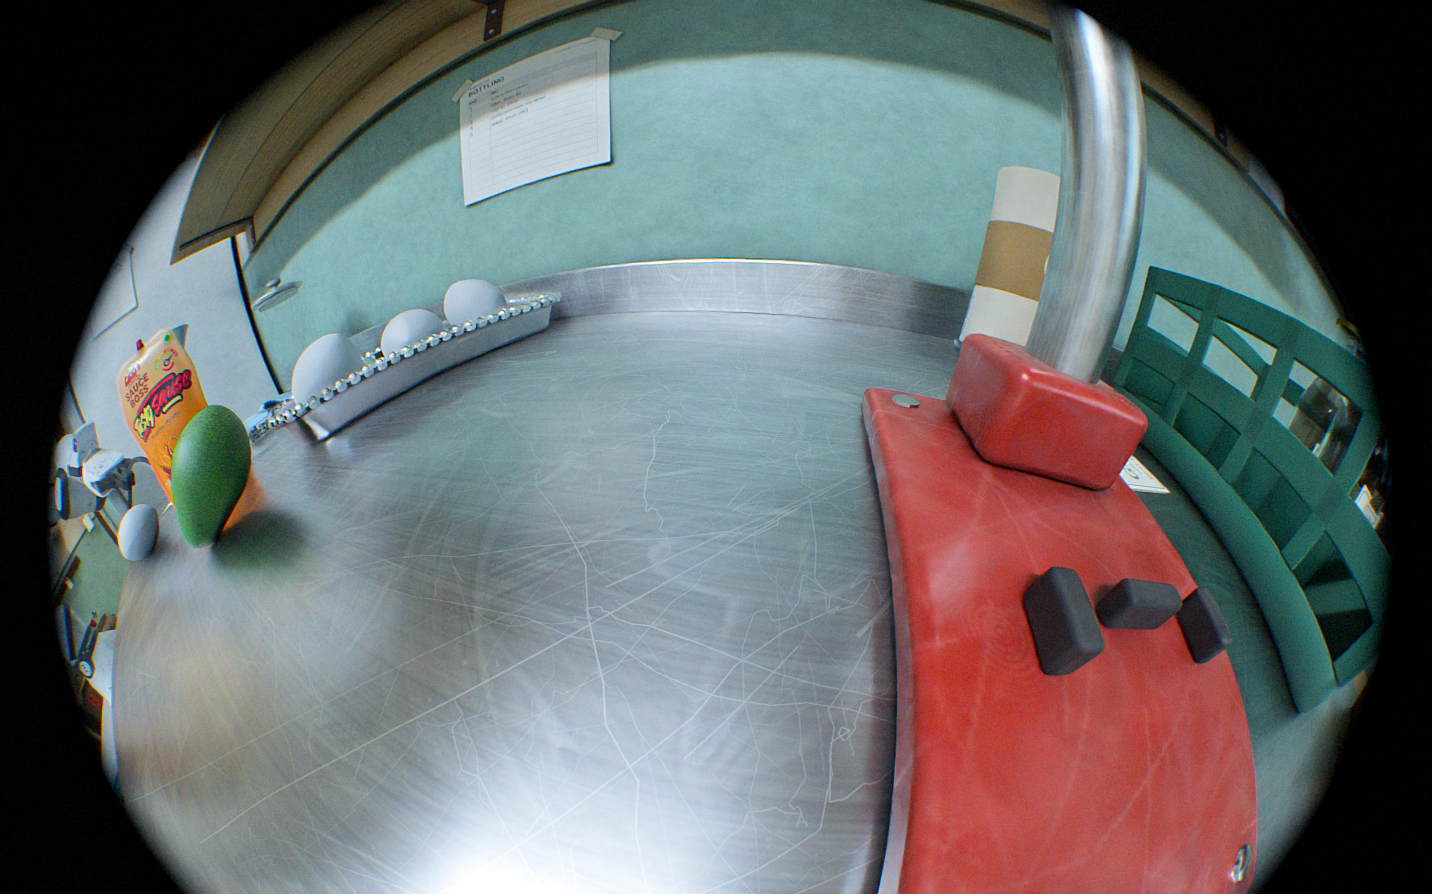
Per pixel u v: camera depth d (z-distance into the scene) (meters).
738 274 0.293
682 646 0.071
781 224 0.258
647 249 0.297
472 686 0.061
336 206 0.197
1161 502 0.107
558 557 0.088
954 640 0.055
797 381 0.174
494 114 0.152
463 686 0.061
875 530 0.095
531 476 0.115
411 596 0.077
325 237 0.237
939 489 0.086
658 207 0.259
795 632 0.073
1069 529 0.074
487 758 0.050
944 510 0.080
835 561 0.087
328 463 0.139
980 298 0.174
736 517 0.099
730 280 0.299
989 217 0.193
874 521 0.097
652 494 0.106
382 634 0.068
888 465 0.096
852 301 0.290
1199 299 0.065
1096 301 0.053
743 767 0.053
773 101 0.154
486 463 0.123
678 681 0.065
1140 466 0.129
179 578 0.063
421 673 0.062
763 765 0.053
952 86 0.091
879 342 0.251
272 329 0.375
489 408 0.164
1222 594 0.061
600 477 0.113
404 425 0.161
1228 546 0.076
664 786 0.050
